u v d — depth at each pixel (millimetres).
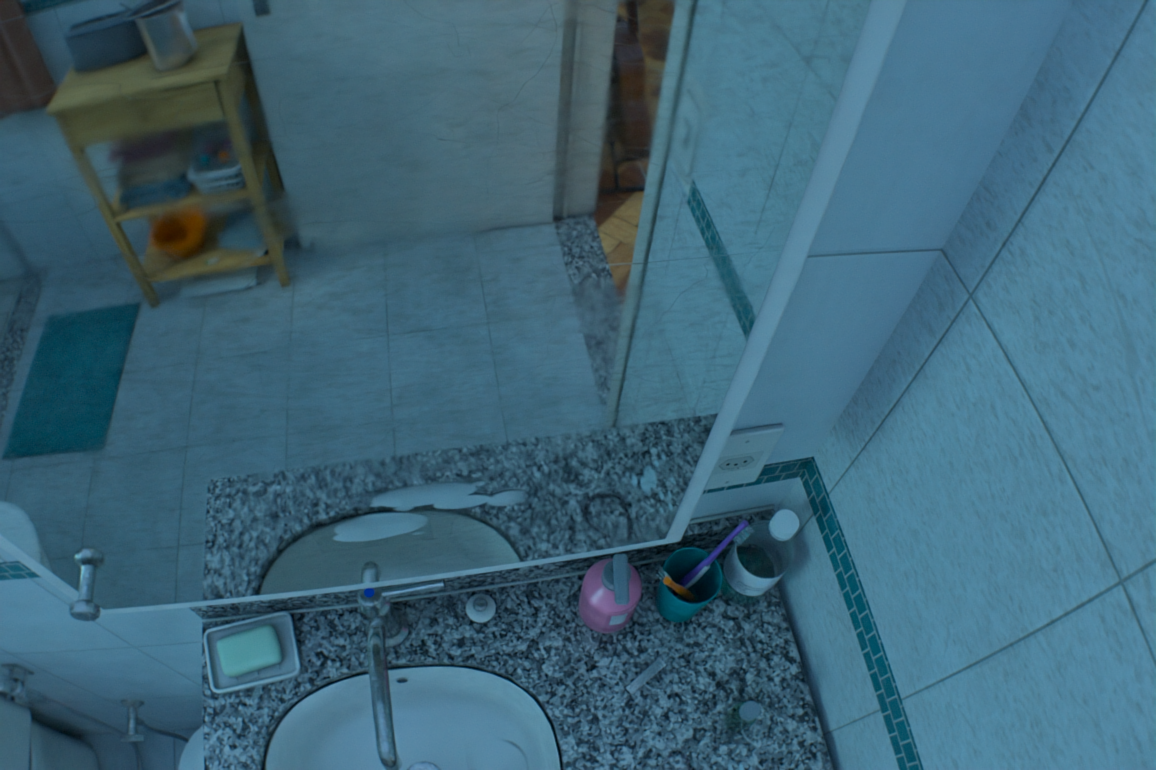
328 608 892
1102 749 404
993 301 500
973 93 418
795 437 788
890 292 592
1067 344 429
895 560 682
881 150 452
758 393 691
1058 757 450
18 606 791
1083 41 360
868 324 627
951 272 546
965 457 558
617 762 813
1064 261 420
